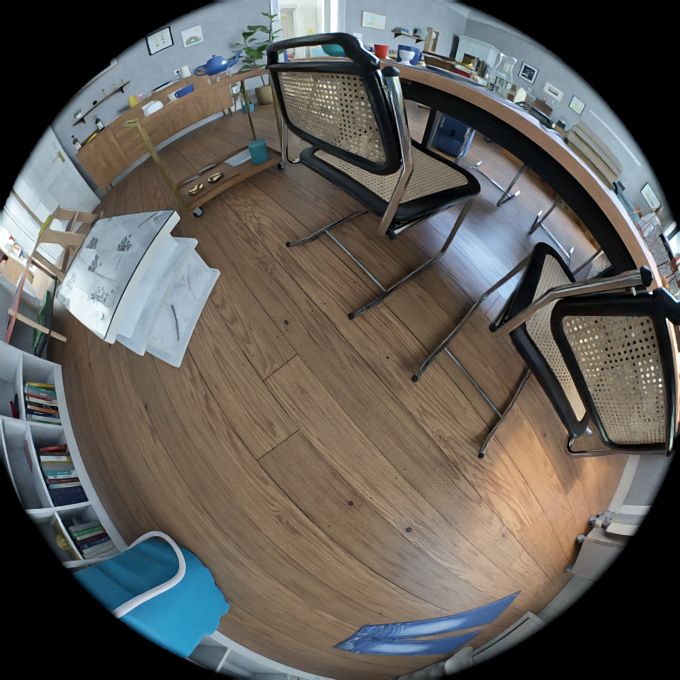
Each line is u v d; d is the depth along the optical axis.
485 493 0.628
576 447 0.639
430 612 0.402
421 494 0.645
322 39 0.093
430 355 0.777
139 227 0.507
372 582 0.513
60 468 0.348
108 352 0.775
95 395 0.701
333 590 0.498
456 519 0.601
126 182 1.338
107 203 1.247
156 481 0.615
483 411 0.733
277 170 1.130
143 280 0.557
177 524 0.558
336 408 0.742
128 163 1.161
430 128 0.967
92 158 0.696
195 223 1.002
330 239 0.946
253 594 0.462
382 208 0.426
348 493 0.652
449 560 0.531
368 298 0.862
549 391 0.316
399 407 0.744
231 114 1.592
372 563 0.551
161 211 0.522
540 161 0.288
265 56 1.107
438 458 0.686
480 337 0.822
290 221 0.981
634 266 0.169
